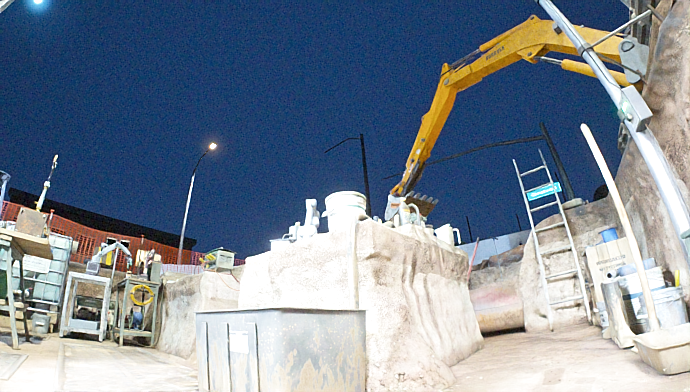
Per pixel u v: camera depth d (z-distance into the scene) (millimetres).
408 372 1192
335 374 929
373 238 1406
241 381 876
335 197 1705
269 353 812
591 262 1912
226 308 2503
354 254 1305
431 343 1559
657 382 517
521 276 3048
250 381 827
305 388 813
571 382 788
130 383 1062
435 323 1744
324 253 1548
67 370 1037
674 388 439
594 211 2695
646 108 863
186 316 2642
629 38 1732
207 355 1055
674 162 1017
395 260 1523
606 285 1231
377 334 1284
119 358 1755
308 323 903
